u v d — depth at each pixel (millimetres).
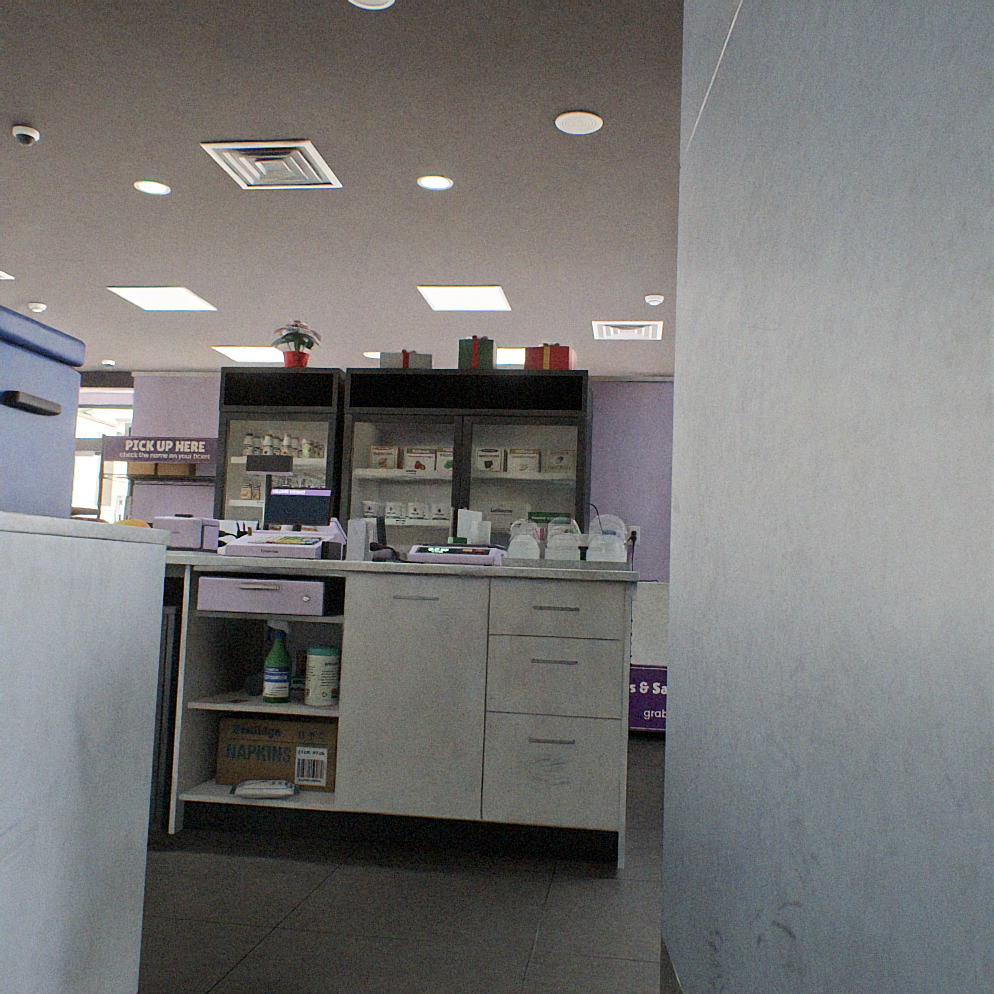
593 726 2927
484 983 2028
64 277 7299
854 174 493
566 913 2475
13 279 7402
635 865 2921
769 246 669
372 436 5967
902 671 407
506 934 2313
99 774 1761
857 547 468
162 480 6385
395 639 3029
